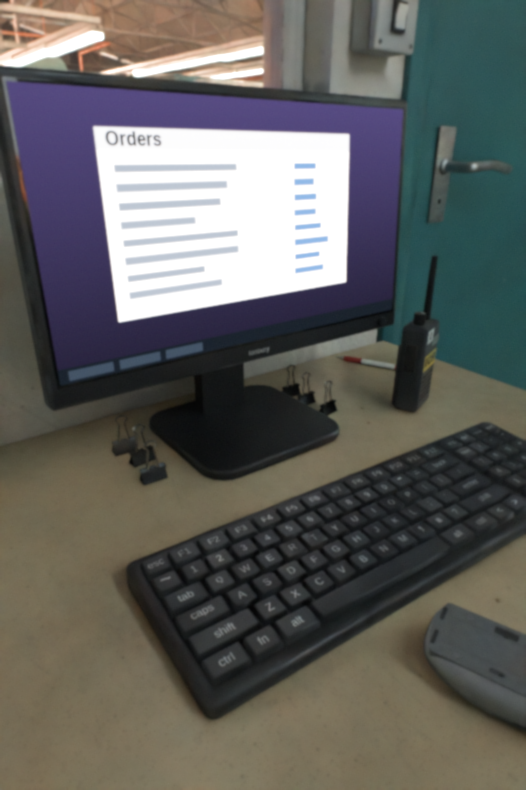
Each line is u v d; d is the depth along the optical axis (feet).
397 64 2.544
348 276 2.049
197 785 0.934
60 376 1.494
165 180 1.520
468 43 2.784
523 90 3.183
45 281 1.402
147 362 1.642
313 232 1.889
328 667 1.148
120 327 1.559
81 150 1.368
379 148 1.966
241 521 1.491
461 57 2.788
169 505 1.662
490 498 1.595
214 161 1.593
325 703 1.074
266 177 1.714
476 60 2.862
